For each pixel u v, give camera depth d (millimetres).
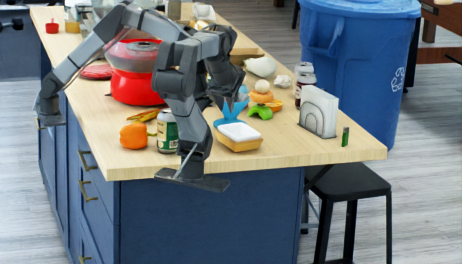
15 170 4698
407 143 5356
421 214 4427
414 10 4874
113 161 2532
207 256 2697
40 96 2796
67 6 4073
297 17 7842
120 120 2849
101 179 2715
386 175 4878
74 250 3478
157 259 2650
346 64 4895
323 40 4921
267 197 2689
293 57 7012
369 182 3135
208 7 4214
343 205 4491
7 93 5871
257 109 2919
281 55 7049
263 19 8160
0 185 4510
